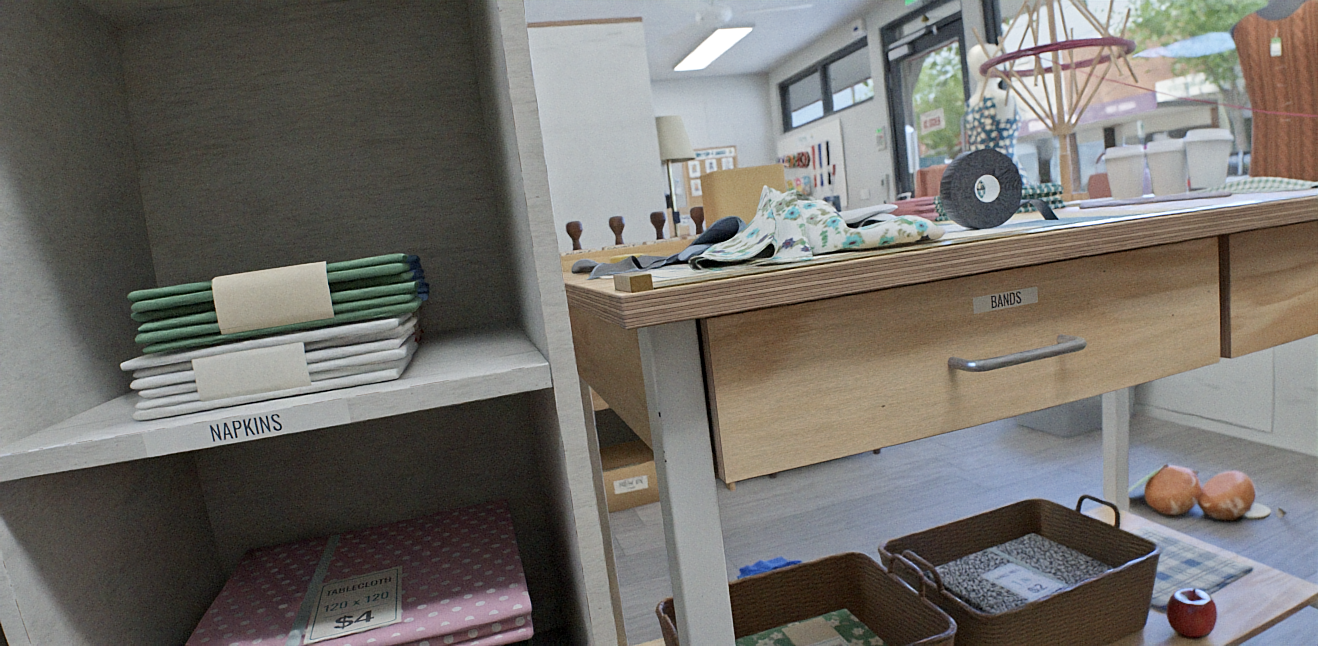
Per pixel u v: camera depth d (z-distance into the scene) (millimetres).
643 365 574
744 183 1067
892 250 564
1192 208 668
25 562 430
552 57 2716
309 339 481
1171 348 675
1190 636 1044
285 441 788
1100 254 638
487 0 525
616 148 2820
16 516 430
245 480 780
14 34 489
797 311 557
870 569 1201
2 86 471
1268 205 663
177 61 716
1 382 439
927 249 556
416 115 792
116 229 651
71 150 577
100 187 627
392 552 672
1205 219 638
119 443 422
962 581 1174
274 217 762
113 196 652
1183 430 2499
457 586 587
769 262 587
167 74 715
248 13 731
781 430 564
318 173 770
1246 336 707
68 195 565
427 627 526
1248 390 2283
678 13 4775
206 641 525
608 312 547
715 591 579
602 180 2818
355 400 461
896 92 5170
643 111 2834
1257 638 1296
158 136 719
